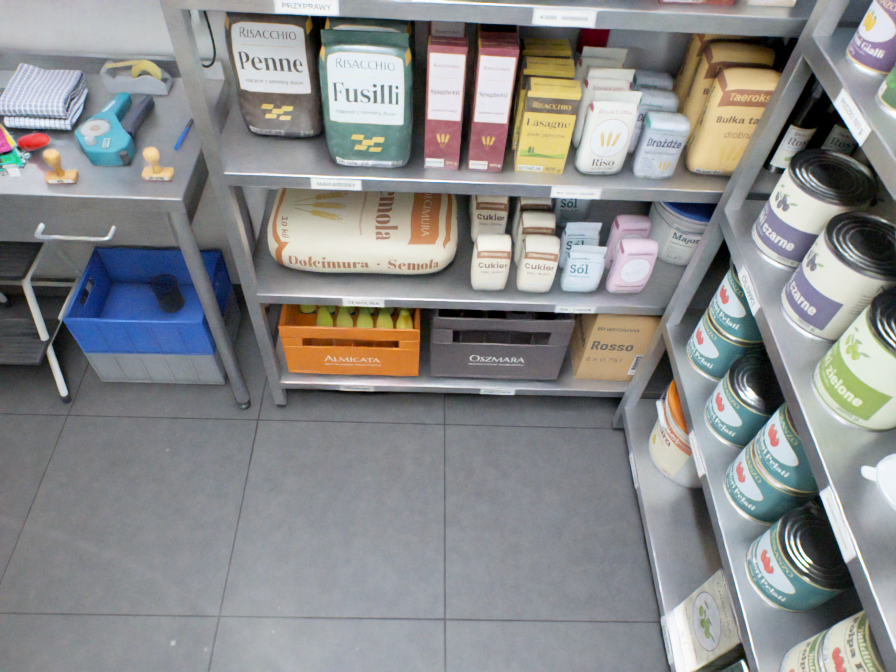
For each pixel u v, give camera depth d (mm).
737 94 1301
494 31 1258
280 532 1896
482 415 2165
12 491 1934
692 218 1682
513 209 1869
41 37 1630
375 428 2117
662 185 1439
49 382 2167
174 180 1451
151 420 2098
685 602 1598
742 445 1482
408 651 1719
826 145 1434
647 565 1886
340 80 1268
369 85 1274
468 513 1957
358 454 2058
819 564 1186
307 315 2052
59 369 2056
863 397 1032
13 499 1919
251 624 1741
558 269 1810
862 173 1213
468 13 1128
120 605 1755
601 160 1414
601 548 1910
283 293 1712
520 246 1738
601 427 2158
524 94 1385
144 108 1557
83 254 2229
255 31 1298
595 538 1928
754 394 1406
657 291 1777
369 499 1969
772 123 1234
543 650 1735
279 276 1748
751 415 1397
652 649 1749
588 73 1375
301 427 2107
